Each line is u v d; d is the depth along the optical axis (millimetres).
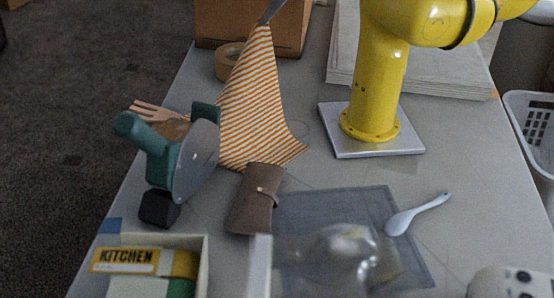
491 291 678
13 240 1810
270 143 1053
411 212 904
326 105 1164
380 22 934
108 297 693
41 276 1700
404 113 1157
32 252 1781
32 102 2446
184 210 911
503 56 2573
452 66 1287
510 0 1024
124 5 3302
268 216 873
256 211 873
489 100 1242
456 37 914
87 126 2326
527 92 2214
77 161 2149
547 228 927
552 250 887
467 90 1228
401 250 866
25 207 1929
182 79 1238
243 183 935
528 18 2408
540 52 2480
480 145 1104
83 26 3061
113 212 898
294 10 1262
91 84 2594
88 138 2262
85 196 1994
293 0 1248
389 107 1043
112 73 2675
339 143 1060
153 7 3305
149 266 733
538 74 2559
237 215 868
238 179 980
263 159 1025
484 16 917
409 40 885
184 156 848
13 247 1792
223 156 1003
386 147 1059
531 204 972
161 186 832
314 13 1562
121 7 3277
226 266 823
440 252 870
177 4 3361
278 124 1068
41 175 2064
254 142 1039
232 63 1211
